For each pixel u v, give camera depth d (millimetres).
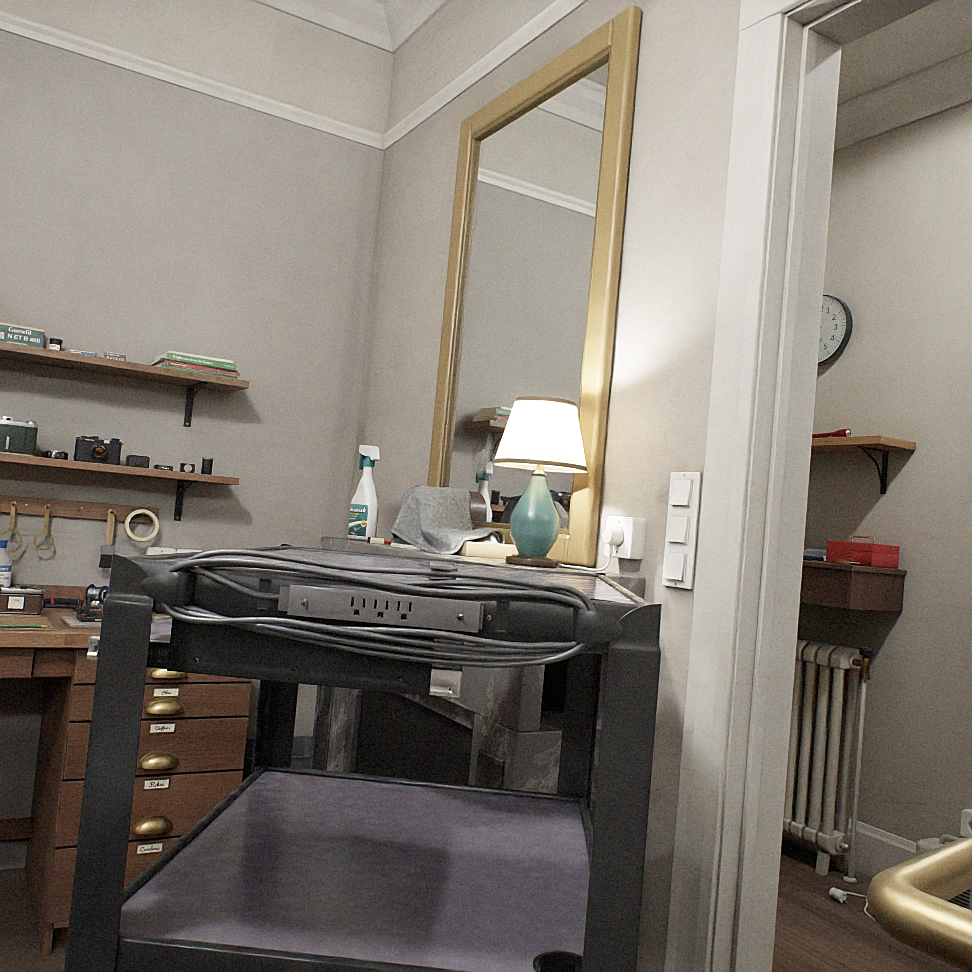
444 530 2112
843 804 3264
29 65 2652
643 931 1726
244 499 2988
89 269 2740
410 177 3014
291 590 904
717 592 1629
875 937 2713
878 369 3426
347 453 3173
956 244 3206
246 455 2990
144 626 924
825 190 1703
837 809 3388
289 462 3066
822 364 3611
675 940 1631
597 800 897
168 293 2858
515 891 1138
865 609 3135
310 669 967
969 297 3144
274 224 3031
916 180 3368
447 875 1170
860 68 3296
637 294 1933
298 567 904
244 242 2980
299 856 1190
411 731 2178
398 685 962
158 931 950
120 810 916
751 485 1609
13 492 2641
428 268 2826
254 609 924
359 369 3193
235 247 2965
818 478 3612
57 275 2695
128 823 915
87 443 2620
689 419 1758
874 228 3504
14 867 2651
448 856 1237
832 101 1711
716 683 1609
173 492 2872
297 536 3083
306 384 3094
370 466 2543
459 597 916
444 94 2816
